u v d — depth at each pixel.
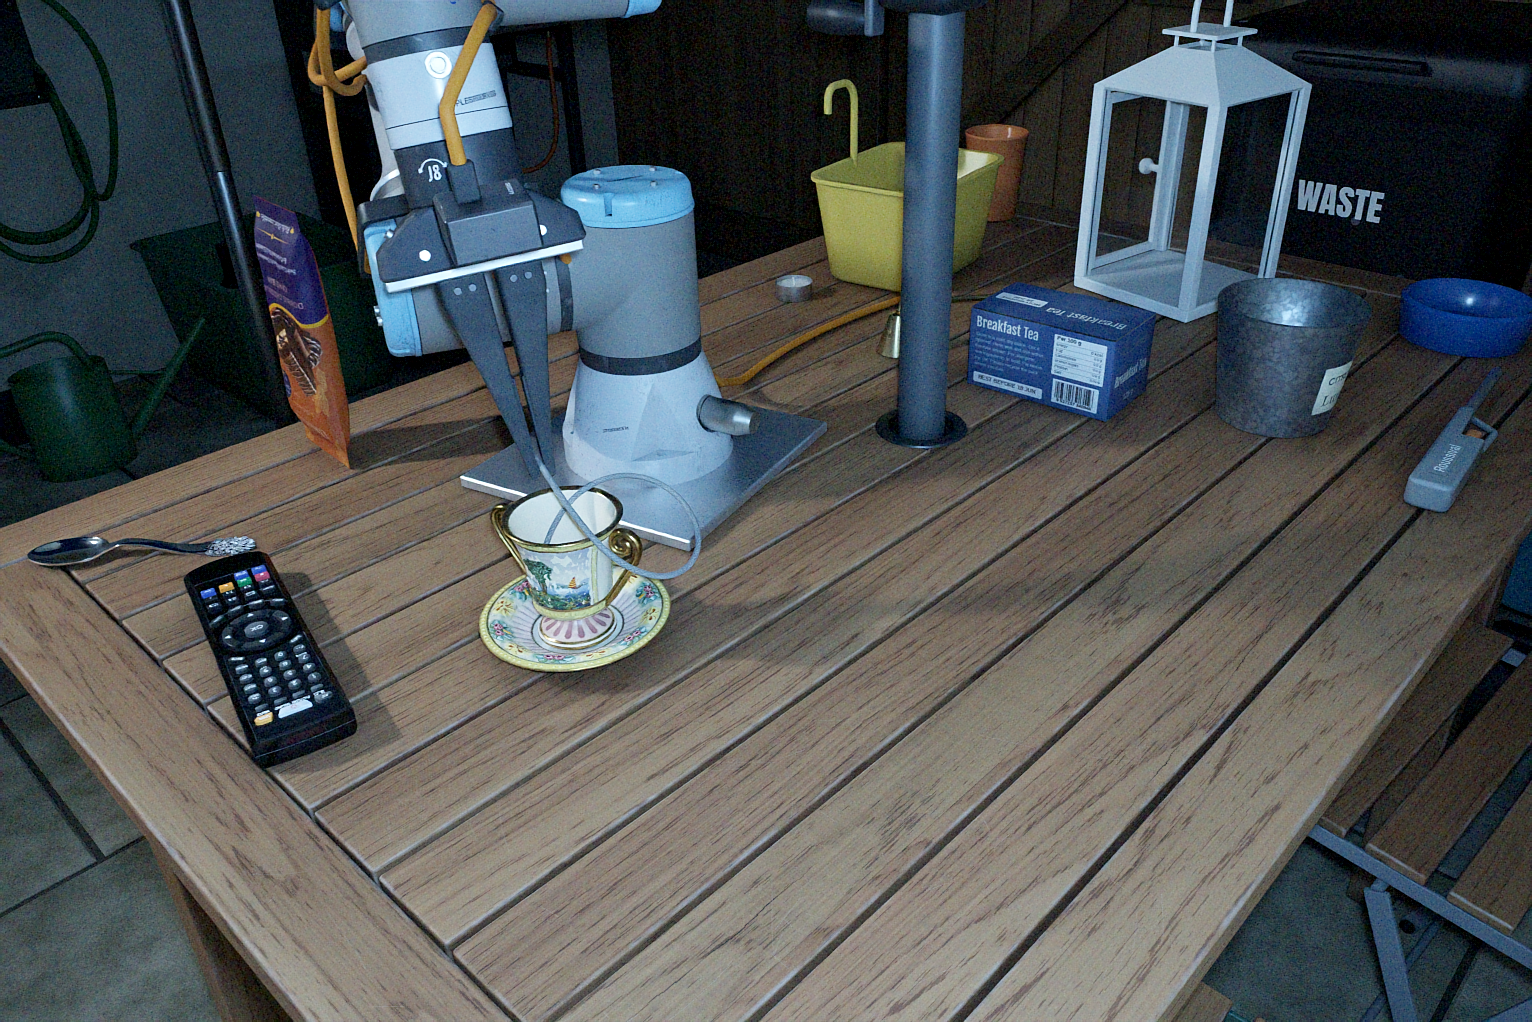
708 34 3.341
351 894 0.539
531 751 0.621
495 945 0.513
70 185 2.694
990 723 0.631
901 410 0.925
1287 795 0.579
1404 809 0.969
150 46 2.720
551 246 0.621
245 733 0.613
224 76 2.858
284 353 0.887
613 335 0.809
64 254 2.685
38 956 1.411
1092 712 0.637
